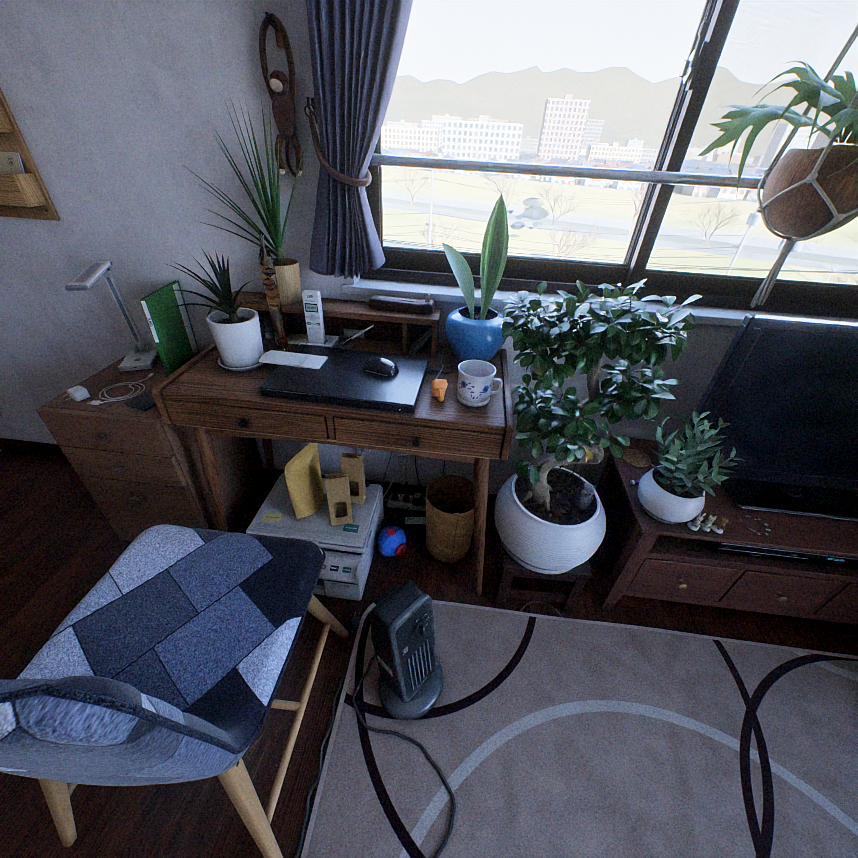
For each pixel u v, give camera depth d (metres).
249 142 1.020
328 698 1.079
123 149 1.062
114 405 1.114
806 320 0.869
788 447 1.049
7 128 1.042
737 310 1.180
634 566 1.179
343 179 0.907
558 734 1.030
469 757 0.982
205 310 1.311
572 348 0.820
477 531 1.167
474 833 0.875
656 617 1.311
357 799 0.911
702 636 1.260
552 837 0.875
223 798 0.908
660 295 1.191
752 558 1.144
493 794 0.929
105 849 0.836
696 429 0.946
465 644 1.203
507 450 0.951
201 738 0.482
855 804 0.944
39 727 0.331
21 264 1.289
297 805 0.905
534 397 0.935
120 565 0.859
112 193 1.130
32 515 1.527
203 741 0.492
